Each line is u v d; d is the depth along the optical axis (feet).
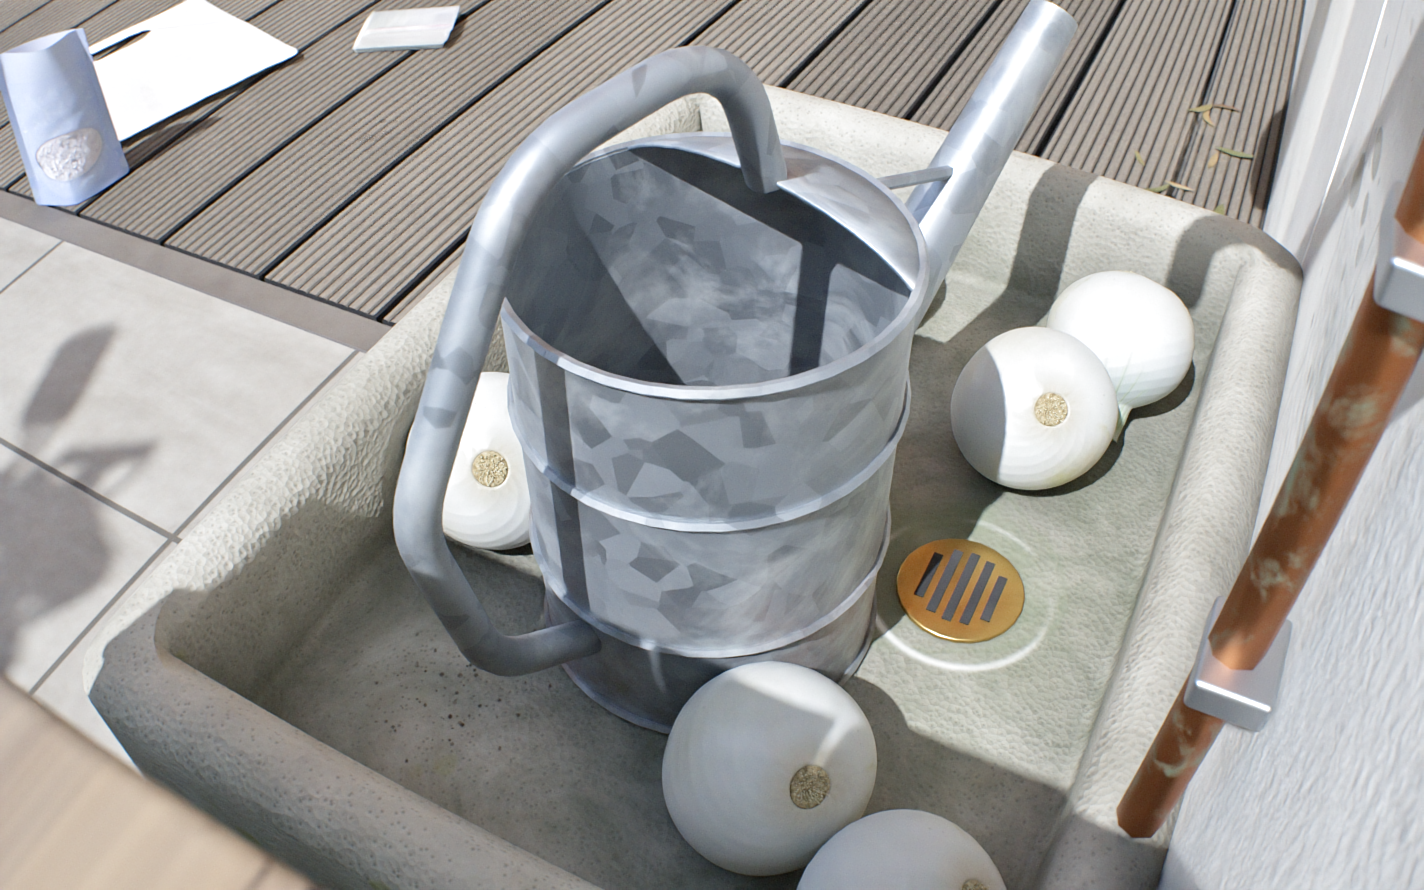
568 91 4.600
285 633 1.688
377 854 1.253
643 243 1.603
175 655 1.470
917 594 1.804
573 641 1.524
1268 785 0.904
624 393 1.206
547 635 1.498
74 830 0.317
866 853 1.259
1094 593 1.817
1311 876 0.665
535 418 1.343
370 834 1.259
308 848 1.293
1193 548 1.538
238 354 3.534
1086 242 2.161
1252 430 1.690
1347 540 0.943
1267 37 5.141
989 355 1.856
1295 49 5.075
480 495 1.719
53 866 0.308
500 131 4.387
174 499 3.127
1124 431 2.058
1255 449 1.673
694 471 1.267
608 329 1.673
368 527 1.805
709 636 1.480
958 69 4.754
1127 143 4.382
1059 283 2.251
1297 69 4.668
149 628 1.440
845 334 1.628
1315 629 0.952
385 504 1.829
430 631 1.767
